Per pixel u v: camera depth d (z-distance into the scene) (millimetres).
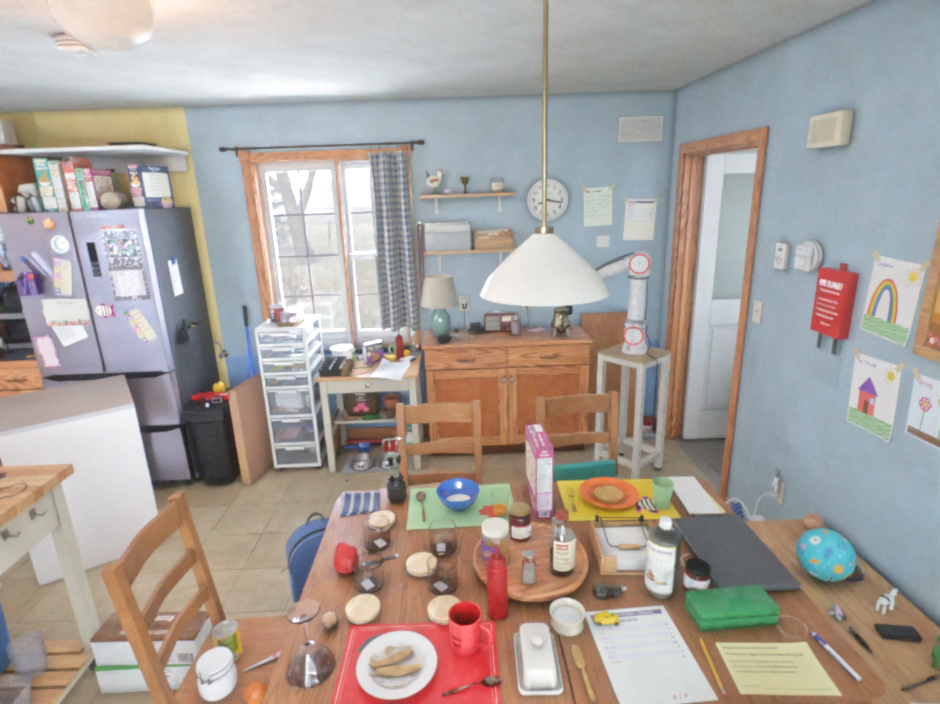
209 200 3690
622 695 1189
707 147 3138
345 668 1279
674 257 3667
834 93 2115
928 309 1708
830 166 2153
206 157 3613
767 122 2566
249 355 3852
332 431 3655
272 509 3293
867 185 1966
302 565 2315
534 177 3695
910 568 1843
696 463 3654
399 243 3798
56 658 2118
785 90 2420
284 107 3538
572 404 2398
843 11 2005
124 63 2379
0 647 2053
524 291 1245
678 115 3551
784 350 2503
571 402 2394
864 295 2001
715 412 3919
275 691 1231
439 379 3641
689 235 3598
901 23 1793
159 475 3505
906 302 1816
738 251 3867
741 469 2929
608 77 3069
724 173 3457
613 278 3901
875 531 1993
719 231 3825
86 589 2127
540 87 3299
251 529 3102
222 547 2951
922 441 1775
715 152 3162
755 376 2755
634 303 3133
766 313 2636
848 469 2119
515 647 1311
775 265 2507
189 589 2641
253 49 2230
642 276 3069
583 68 2812
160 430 3467
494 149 3639
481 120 3587
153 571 2779
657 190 3737
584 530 1767
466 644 1282
